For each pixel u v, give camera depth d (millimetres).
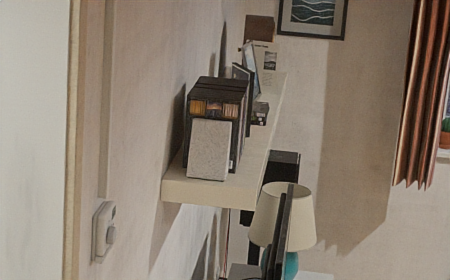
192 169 2311
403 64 4198
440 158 4296
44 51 1329
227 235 4150
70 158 1373
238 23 3952
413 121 4032
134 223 1993
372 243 4446
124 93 1746
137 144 1931
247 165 2447
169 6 2148
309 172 4385
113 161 1711
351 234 4445
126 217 1895
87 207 1544
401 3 4126
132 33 1761
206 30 2883
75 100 1348
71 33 1321
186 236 2928
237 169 2409
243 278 3761
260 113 2816
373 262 4471
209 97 2327
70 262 1419
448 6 3801
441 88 3908
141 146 1980
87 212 1548
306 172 4387
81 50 1338
